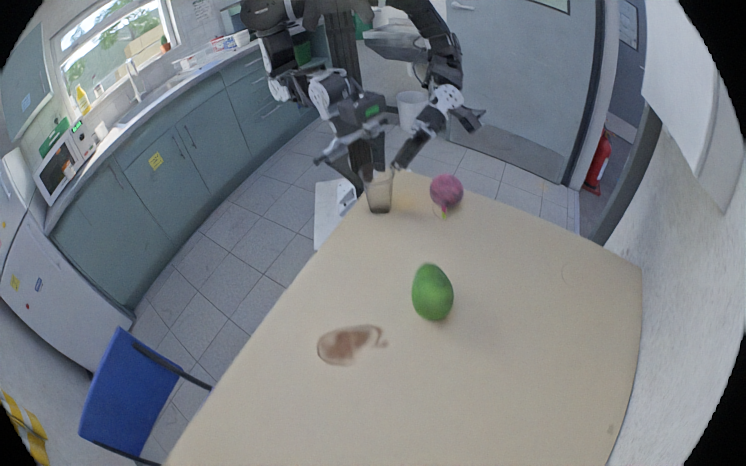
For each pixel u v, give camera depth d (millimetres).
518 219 561
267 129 1866
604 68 829
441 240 554
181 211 1486
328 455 333
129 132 959
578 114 1144
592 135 1194
